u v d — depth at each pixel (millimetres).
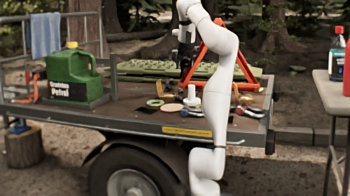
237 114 1293
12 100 1452
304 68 4352
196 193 904
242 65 1604
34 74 1445
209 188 924
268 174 1897
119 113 1317
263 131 1118
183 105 1411
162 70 1859
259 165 2015
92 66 1401
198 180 928
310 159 2064
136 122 1220
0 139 2338
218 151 906
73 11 4471
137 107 1400
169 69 1849
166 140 1281
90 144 2320
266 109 1359
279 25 4151
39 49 1647
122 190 1335
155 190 1302
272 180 1826
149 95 1592
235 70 1775
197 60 1636
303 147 2252
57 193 1662
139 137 1300
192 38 1385
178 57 1456
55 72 1381
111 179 1323
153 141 1294
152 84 1816
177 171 1221
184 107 1317
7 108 1389
